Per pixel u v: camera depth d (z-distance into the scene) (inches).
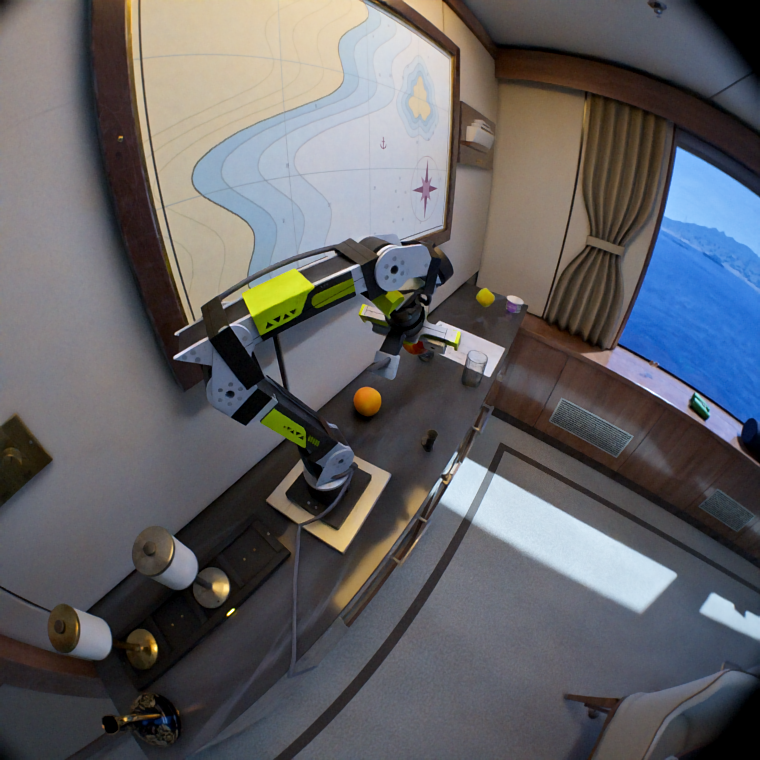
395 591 44.43
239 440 23.66
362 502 23.40
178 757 7.51
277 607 17.42
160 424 16.86
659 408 38.68
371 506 23.09
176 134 9.85
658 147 21.47
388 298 14.86
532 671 29.21
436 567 47.09
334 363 30.67
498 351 39.36
